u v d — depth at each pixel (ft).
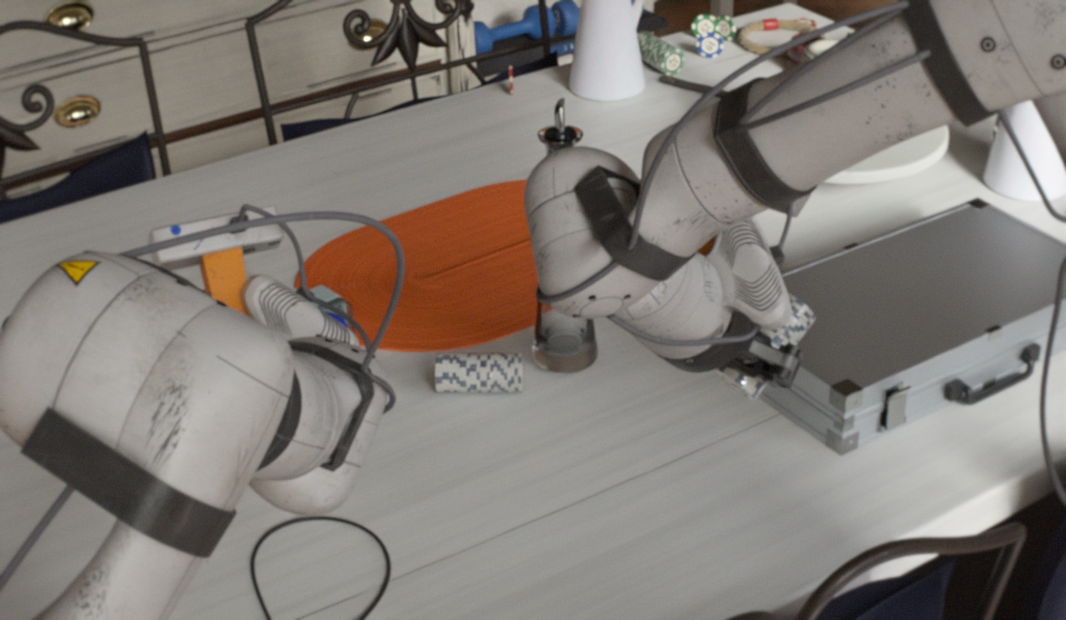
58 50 8.421
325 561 4.461
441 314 5.588
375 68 9.737
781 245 3.694
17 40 8.270
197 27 8.822
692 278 3.512
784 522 4.546
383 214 6.279
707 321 3.618
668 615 4.223
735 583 4.325
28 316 2.023
